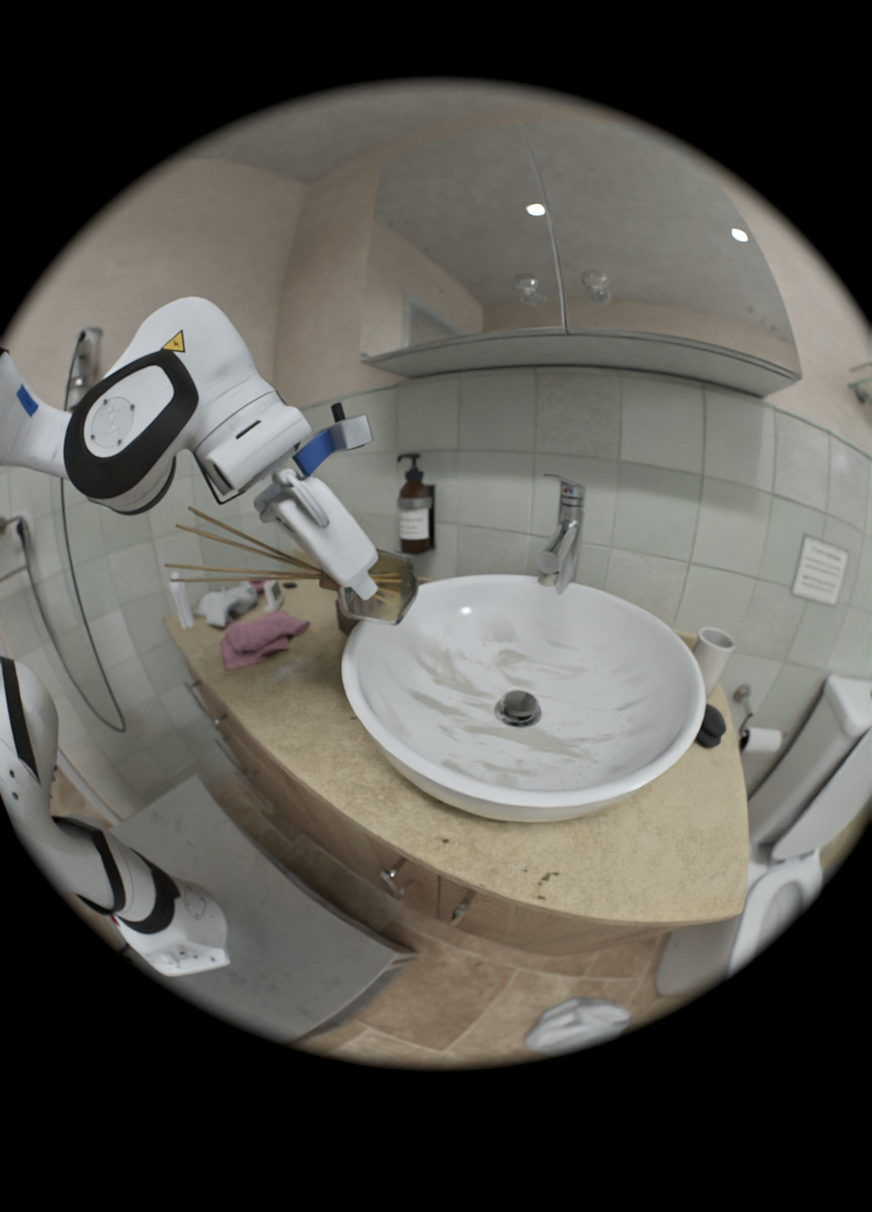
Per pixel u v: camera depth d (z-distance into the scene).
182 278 0.375
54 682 0.310
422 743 0.297
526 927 0.230
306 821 0.514
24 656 0.220
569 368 0.425
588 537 0.506
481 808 0.163
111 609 0.504
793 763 0.251
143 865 0.103
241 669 0.448
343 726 0.361
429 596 0.463
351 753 0.320
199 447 0.175
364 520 0.758
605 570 0.507
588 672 0.406
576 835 0.209
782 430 0.248
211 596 0.582
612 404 0.413
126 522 0.522
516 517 0.565
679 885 0.115
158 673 0.642
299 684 0.432
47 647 0.303
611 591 0.509
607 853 0.181
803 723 0.289
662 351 0.272
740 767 0.213
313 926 0.183
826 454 0.193
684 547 0.418
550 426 0.480
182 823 0.267
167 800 0.295
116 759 0.458
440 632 0.468
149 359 0.104
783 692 0.330
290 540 0.956
